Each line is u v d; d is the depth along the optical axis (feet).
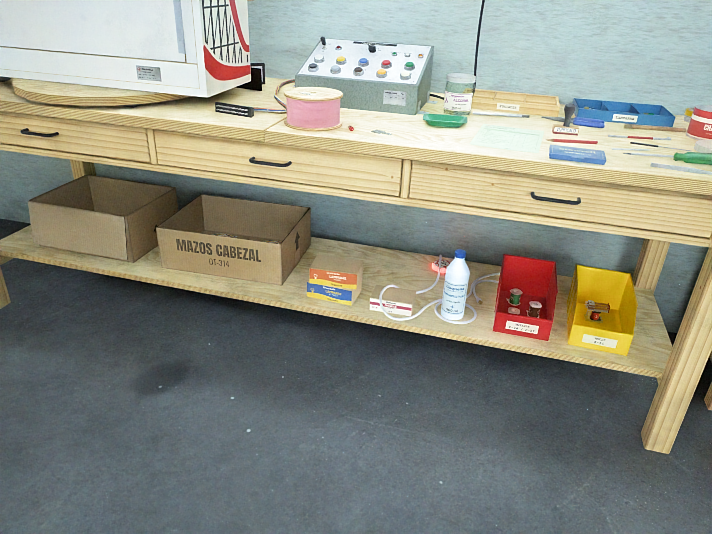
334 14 5.807
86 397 5.056
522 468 4.524
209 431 4.749
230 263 5.637
